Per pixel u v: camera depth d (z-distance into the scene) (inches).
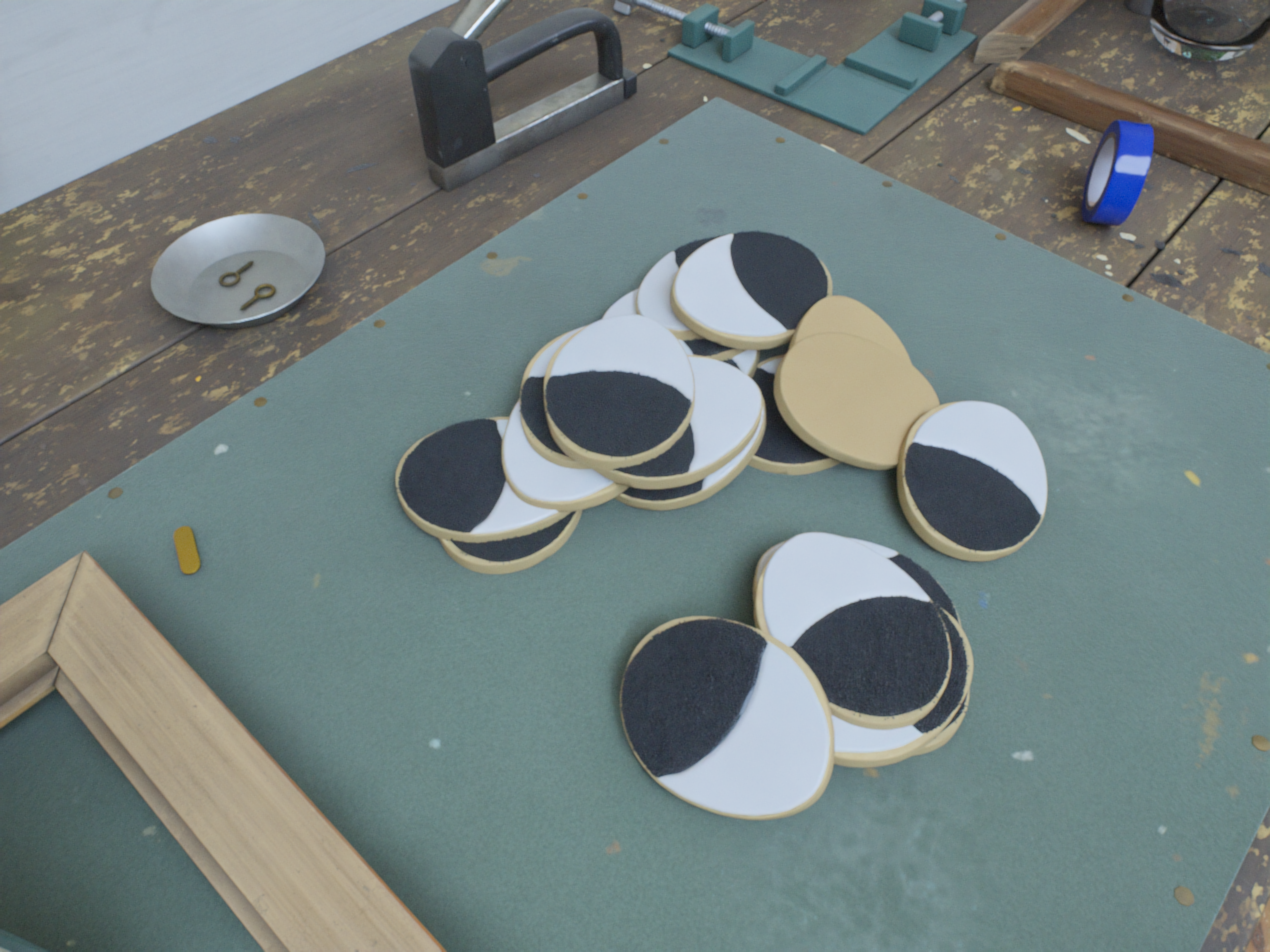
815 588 16.06
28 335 21.77
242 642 16.74
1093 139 26.84
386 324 21.81
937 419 18.92
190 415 20.27
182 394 20.64
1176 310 22.42
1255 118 27.54
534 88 28.42
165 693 14.66
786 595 15.98
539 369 19.11
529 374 19.08
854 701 14.82
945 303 22.31
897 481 18.42
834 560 16.42
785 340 20.04
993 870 14.39
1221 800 15.07
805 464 18.92
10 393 20.65
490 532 17.51
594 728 15.78
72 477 19.22
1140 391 20.58
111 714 14.44
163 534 18.17
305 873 13.02
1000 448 18.77
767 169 25.62
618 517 18.45
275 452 19.44
